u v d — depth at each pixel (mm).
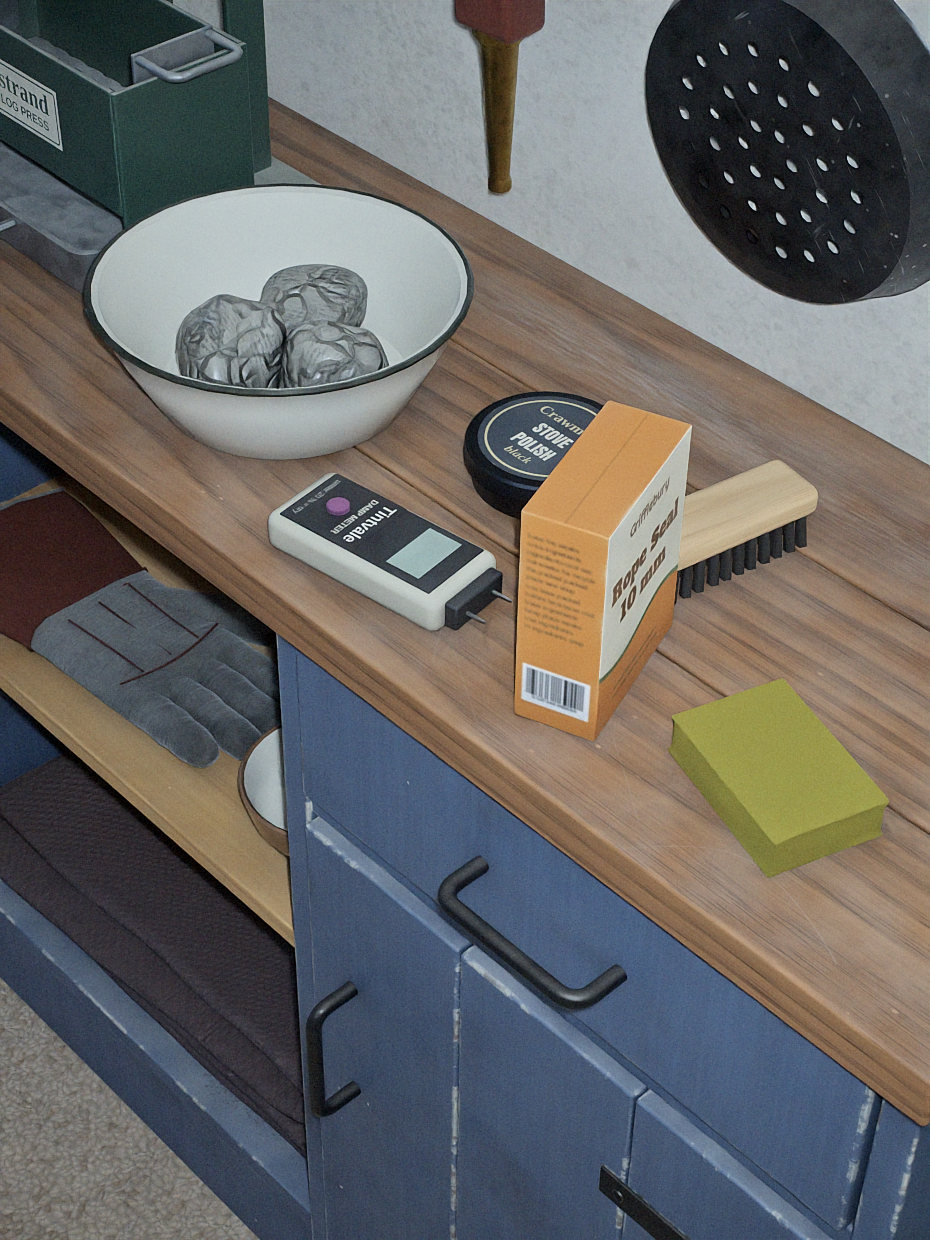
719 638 1130
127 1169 1819
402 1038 1313
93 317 1213
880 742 1074
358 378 1173
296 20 1508
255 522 1197
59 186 1466
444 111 1433
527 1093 1222
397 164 1497
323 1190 1541
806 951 972
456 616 1118
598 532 988
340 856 1263
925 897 997
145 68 1276
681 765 1057
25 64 1334
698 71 1165
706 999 1038
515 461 1195
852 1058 952
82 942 1754
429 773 1139
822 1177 1033
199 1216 1786
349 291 1272
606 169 1341
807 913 989
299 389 1163
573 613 1023
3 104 1377
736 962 986
